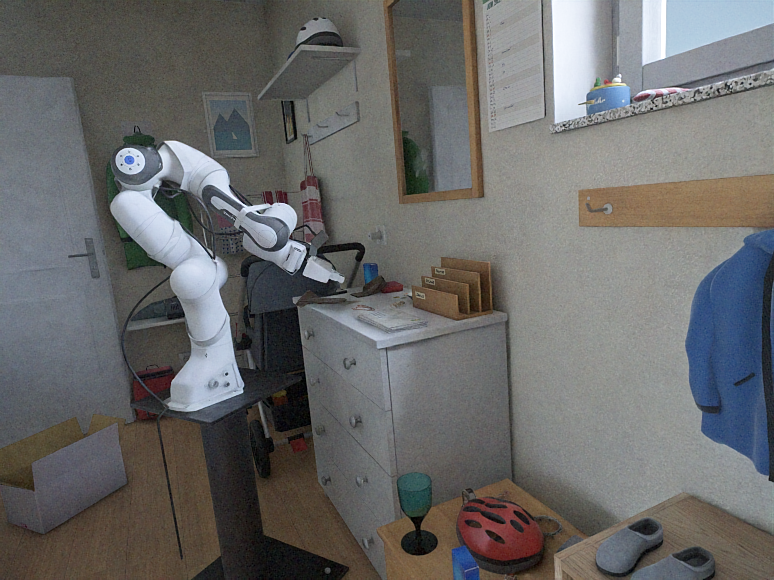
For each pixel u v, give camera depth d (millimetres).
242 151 3193
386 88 1842
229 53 3099
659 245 941
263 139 3250
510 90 1231
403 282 1960
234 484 1424
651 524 843
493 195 1369
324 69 2176
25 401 2727
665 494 1013
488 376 1379
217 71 3082
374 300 1712
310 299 1767
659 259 946
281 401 2616
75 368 2819
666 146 899
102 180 2889
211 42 3048
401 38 1664
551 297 1225
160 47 2933
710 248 856
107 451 2211
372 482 1422
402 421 1275
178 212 2986
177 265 1380
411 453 1299
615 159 1000
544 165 1179
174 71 2980
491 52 1273
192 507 2060
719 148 818
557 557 813
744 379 763
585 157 1067
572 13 1110
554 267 1200
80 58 2772
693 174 863
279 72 2197
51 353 2757
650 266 965
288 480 2204
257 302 2111
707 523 862
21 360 2697
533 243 1254
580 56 1135
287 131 3093
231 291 3281
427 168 1640
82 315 2805
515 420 1434
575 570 781
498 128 1294
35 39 2676
